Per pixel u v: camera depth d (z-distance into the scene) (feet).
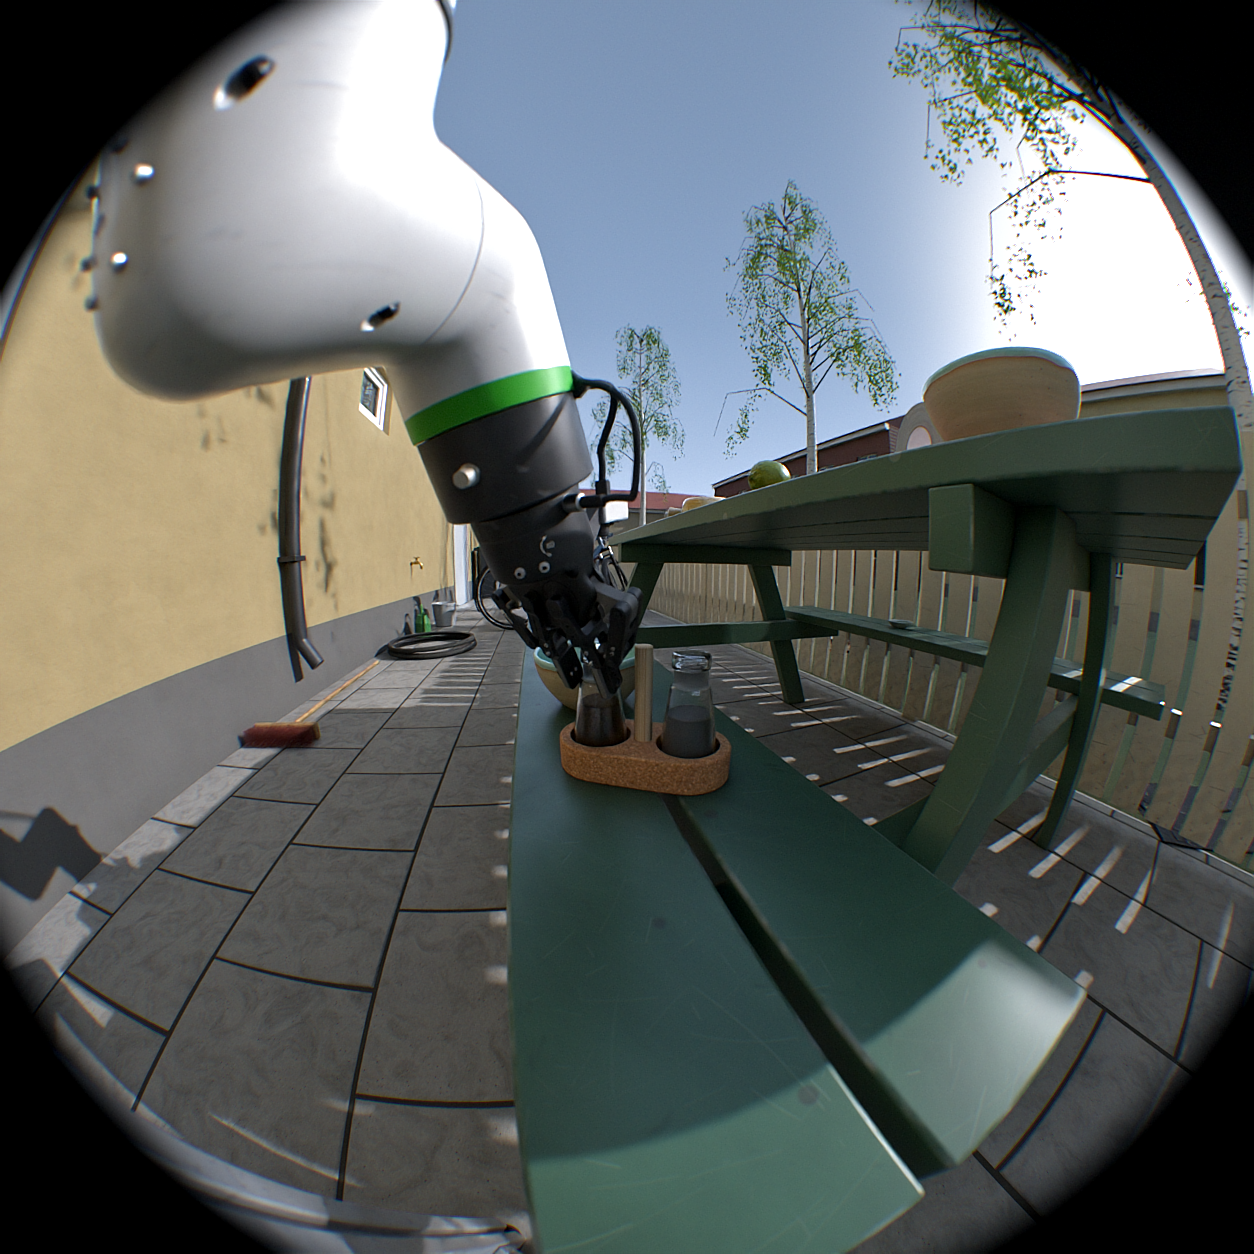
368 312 0.229
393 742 3.829
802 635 4.917
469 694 5.622
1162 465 0.195
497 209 0.291
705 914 0.554
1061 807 1.440
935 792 0.732
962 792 0.663
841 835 0.724
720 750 0.995
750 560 4.497
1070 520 0.627
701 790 0.942
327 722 4.102
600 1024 0.348
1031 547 0.639
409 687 5.802
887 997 0.322
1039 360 0.424
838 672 5.557
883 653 4.639
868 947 0.423
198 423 2.058
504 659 7.851
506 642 9.587
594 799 0.926
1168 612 1.124
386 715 4.565
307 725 3.492
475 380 0.460
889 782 3.015
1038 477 0.454
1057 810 1.474
